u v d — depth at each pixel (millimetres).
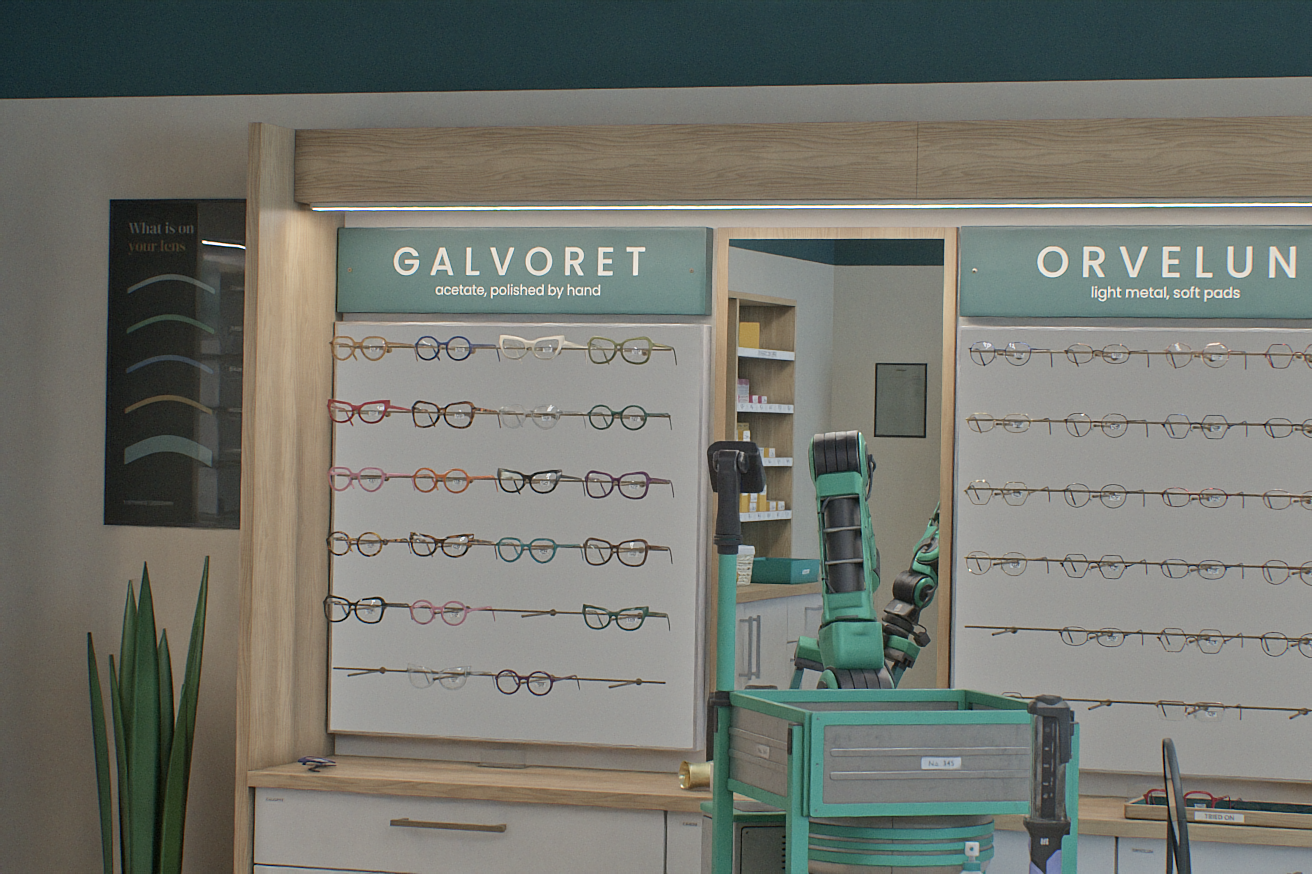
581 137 6763
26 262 7476
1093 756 6614
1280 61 6567
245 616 6829
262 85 7288
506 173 6816
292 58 7265
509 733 7020
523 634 7011
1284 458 6495
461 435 7060
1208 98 6612
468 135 6844
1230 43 6599
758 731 5715
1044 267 6658
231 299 7306
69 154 7443
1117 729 6599
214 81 7326
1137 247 6597
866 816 5599
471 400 7053
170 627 7353
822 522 6250
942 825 5603
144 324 7375
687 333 6897
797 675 6612
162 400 7359
